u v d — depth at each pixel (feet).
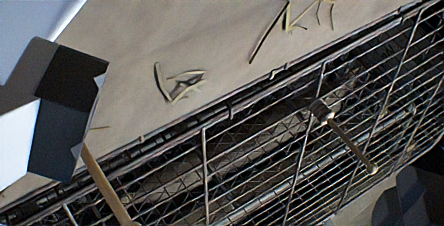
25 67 0.294
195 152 4.408
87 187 1.716
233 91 1.656
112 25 1.091
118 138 1.399
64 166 0.314
